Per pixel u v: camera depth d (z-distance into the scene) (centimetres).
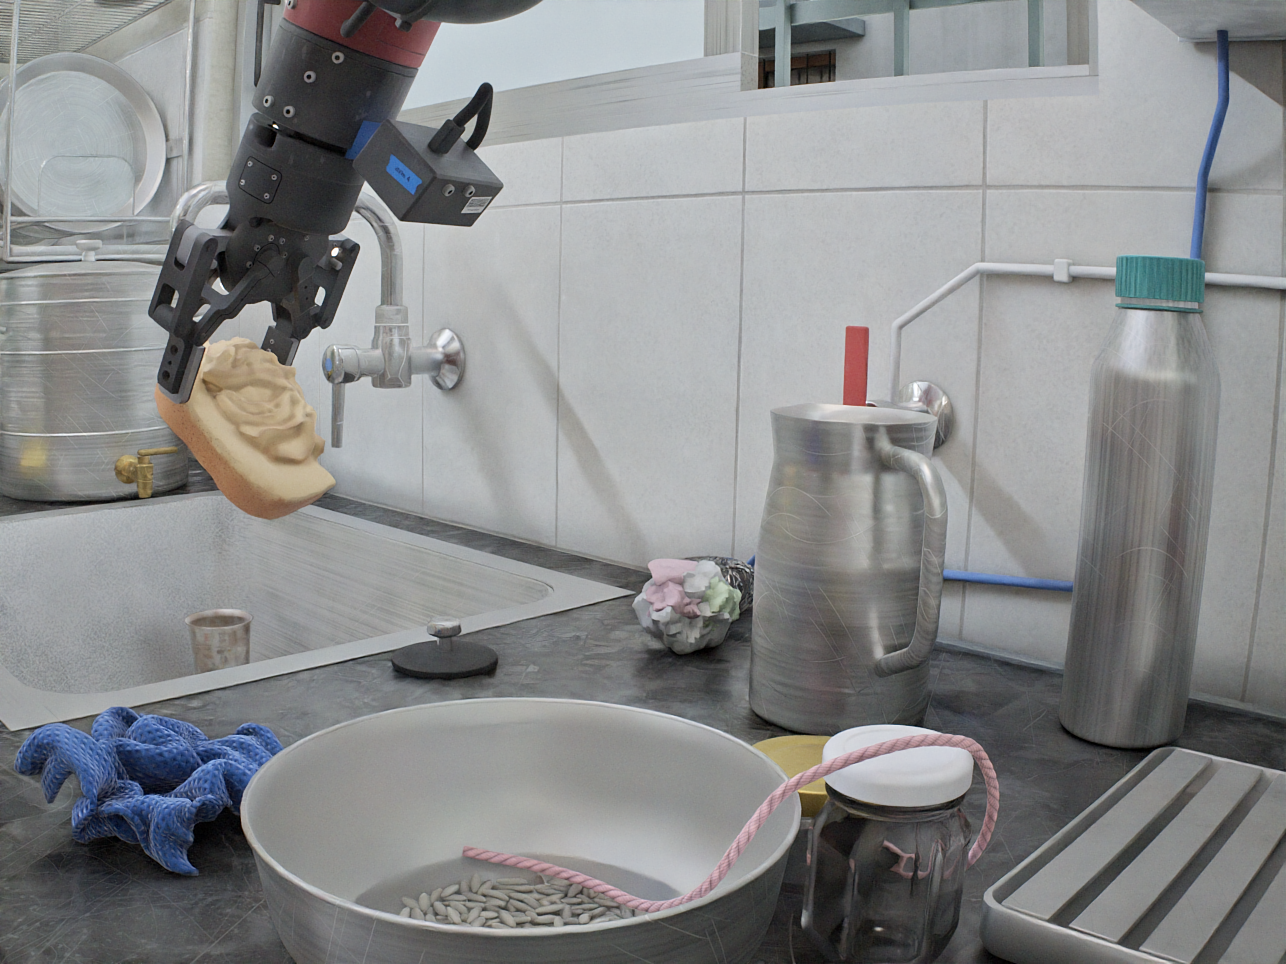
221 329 146.2
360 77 58.3
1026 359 71.8
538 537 106.1
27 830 45.3
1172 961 34.0
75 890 40.9
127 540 119.1
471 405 110.9
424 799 42.7
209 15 144.1
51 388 118.1
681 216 90.5
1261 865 40.0
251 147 60.3
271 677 67.7
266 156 59.8
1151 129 63.9
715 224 88.2
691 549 93.4
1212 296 62.7
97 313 118.5
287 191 60.4
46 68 142.9
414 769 42.5
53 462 119.4
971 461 75.4
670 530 94.7
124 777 47.7
